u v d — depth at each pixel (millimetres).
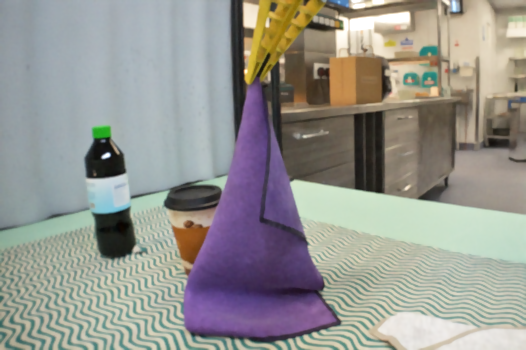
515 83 6516
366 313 368
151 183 854
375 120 2077
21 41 570
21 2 563
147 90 828
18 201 581
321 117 1502
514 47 6537
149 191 850
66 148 666
